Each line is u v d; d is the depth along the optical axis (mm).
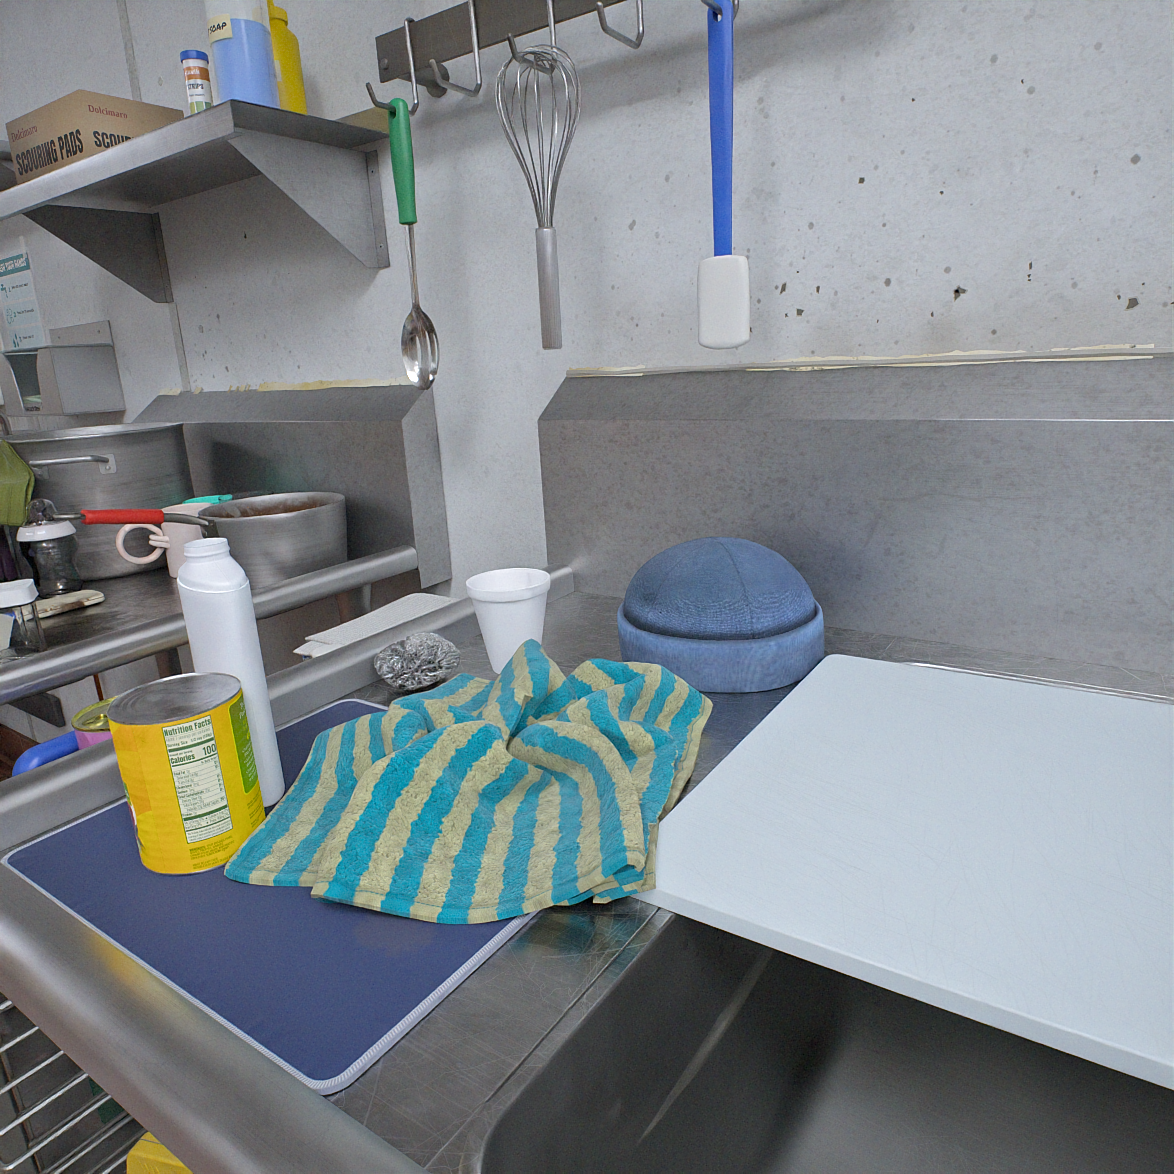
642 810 501
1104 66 672
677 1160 482
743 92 842
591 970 403
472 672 798
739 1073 554
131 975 369
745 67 834
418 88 1072
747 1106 576
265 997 391
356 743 579
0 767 2635
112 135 1224
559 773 559
